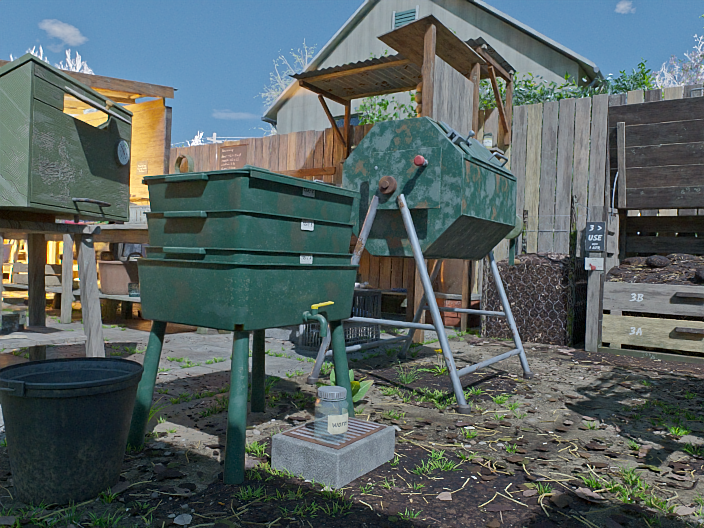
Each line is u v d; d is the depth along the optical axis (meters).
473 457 1.468
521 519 1.131
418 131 2.114
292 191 1.403
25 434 1.095
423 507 1.159
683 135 3.593
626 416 1.938
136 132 7.612
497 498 1.218
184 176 1.342
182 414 1.788
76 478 1.125
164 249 1.380
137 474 1.308
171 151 7.340
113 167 2.043
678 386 2.514
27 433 1.093
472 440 1.615
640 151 3.756
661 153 3.694
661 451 1.605
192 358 2.738
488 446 1.579
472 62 4.152
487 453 1.528
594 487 1.331
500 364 2.914
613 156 3.855
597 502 1.217
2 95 1.566
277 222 1.359
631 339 3.317
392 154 2.100
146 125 7.493
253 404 1.837
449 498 1.209
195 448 1.487
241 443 1.264
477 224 2.214
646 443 1.677
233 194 1.283
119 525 1.035
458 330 4.262
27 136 1.562
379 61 4.672
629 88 5.339
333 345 1.626
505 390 2.292
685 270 3.470
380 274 5.541
